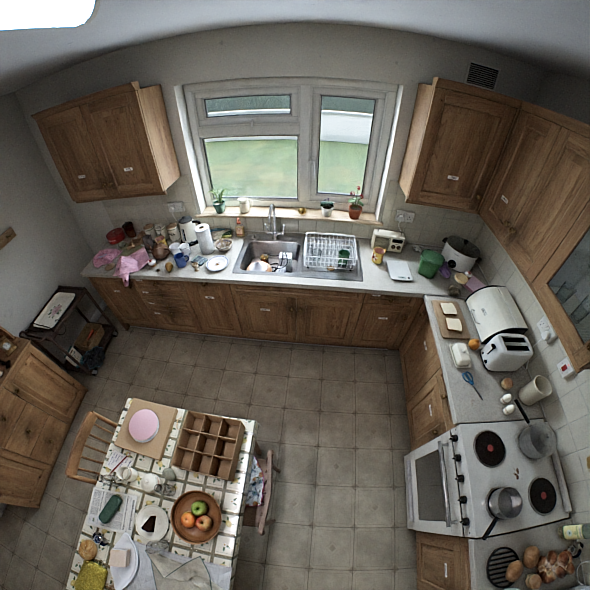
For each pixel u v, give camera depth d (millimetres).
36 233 1800
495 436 1085
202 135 1748
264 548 1432
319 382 2300
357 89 1434
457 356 1378
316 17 926
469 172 1355
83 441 1136
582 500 744
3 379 1262
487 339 1429
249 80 1438
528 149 1010
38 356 1578
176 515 984
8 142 1322
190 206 2091
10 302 1606
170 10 617
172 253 2044
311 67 1266
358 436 1975
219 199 2104
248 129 1707
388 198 1887
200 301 2127
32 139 1530
